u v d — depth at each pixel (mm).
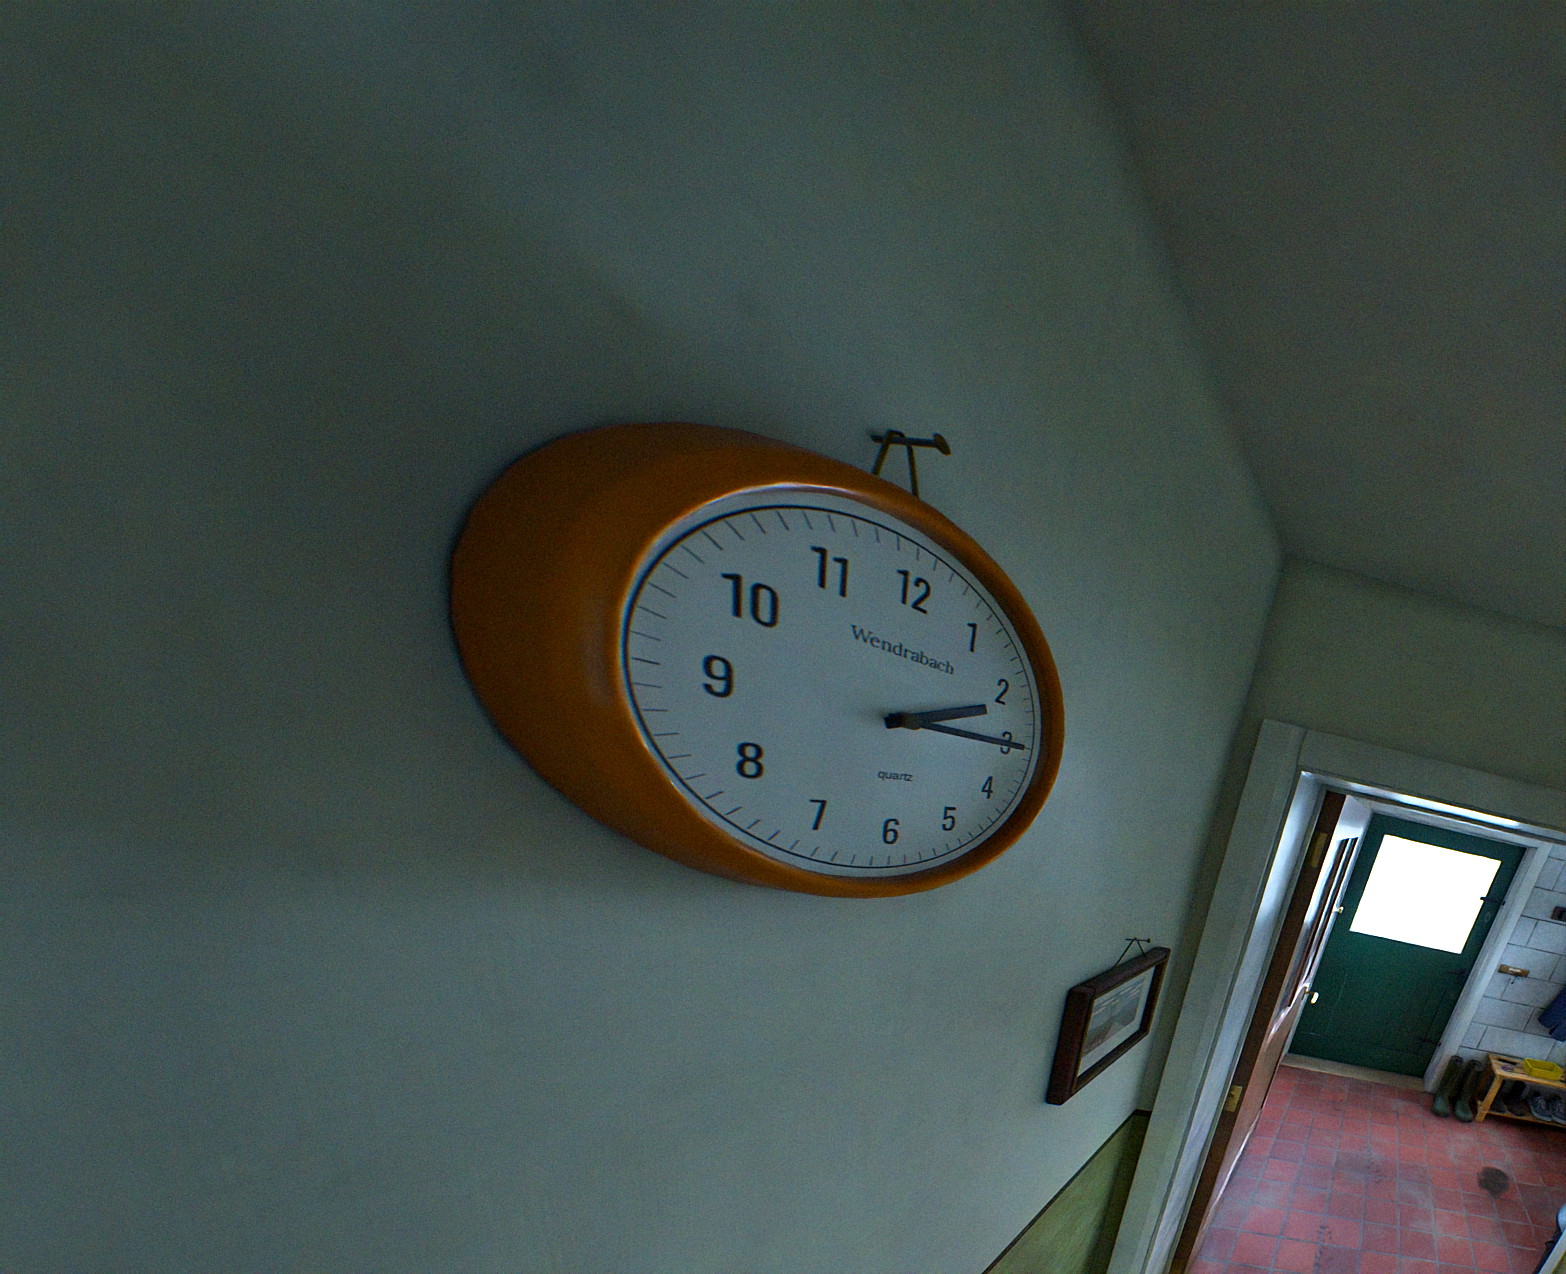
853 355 224
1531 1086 3432
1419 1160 2668
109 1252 143
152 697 124
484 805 175
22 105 98
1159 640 525
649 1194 264
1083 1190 910
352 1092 170
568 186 151
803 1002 305
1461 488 534
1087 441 355
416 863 167
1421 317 368
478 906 181
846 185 204
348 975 162
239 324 120
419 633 153
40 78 98
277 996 152
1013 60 240
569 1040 215
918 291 237
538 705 165
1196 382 439
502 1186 212
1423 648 798
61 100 100
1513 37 234
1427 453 497
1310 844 1183
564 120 147
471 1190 204
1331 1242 2025
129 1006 134
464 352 145
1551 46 234
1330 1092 3129
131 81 104
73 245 104
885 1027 369
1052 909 514
